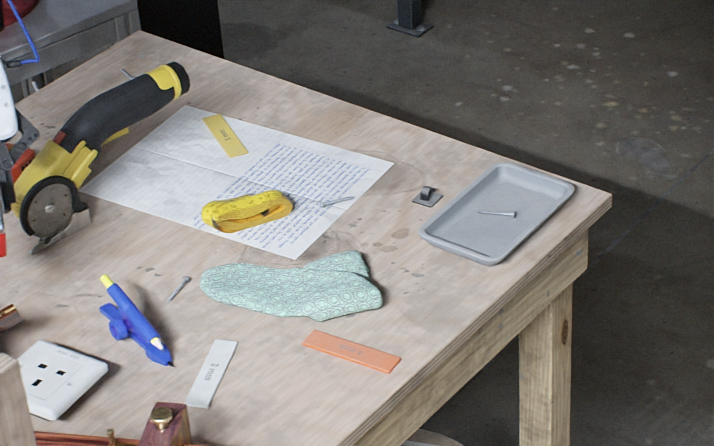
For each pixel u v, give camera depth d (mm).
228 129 2056
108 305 1779
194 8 3492
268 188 1948
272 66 3813
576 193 1904
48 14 2429
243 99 2116
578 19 3902
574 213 1872
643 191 3323
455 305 1752
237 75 2166
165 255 1856
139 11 3354
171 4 3428
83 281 1826
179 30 3474
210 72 2176
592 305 3042
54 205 1863
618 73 3694
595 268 3130
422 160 1978
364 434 1649
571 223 1857
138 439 1615
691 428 2764
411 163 1974
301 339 1722
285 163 1989
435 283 1785
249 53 3868
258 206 1876
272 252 1846
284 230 1879
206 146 2030
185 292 1799
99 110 1869
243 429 1617
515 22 3909
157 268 1837
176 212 1920
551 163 3423
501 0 4000
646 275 3103
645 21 3875
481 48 3821
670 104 3578
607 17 3901
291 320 1749
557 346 1983
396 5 4012
